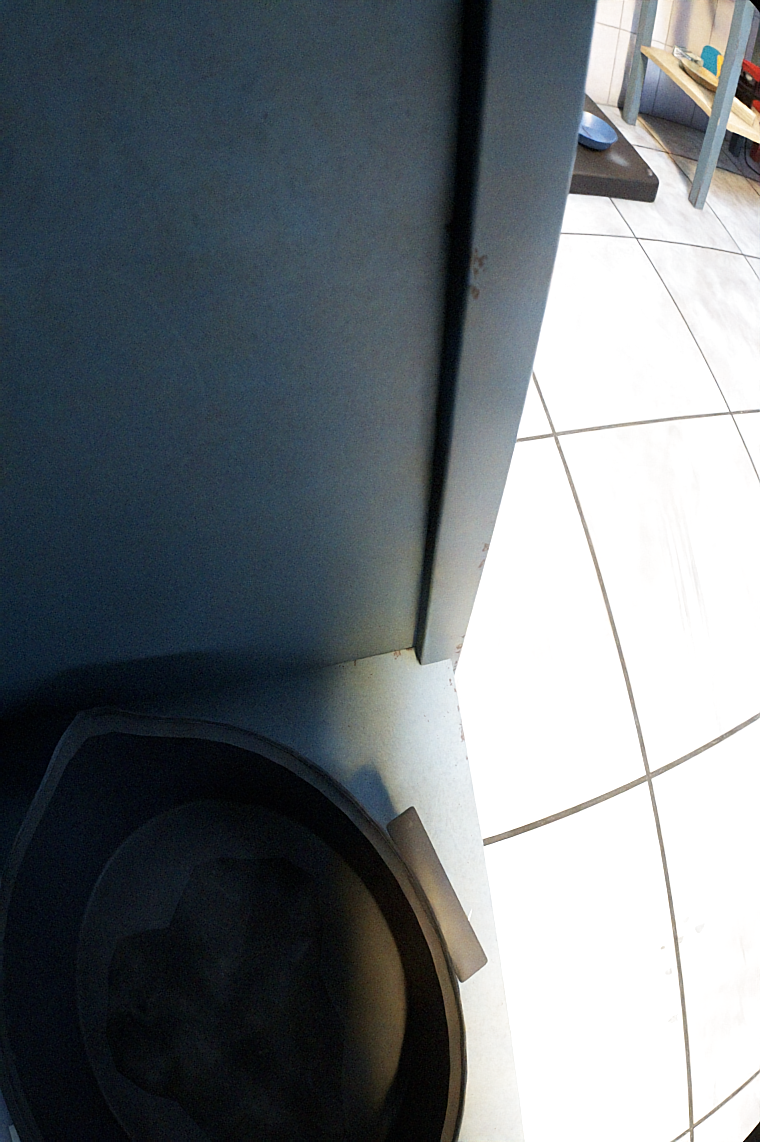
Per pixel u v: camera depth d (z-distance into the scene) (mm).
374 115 144
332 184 161
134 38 104
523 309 196
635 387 761
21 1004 281
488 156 144
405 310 209
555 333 805
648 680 584
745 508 672
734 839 495
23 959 300
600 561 647
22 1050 258
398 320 212
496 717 580
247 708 461
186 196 151
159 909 388
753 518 665
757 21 859
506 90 126
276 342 209
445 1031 278
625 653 599
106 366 194
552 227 167
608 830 521
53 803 334
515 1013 453
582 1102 399
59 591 305
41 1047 280
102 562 293
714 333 823
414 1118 291
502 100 129
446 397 240
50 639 348
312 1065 338
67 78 105
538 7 105
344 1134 312
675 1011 425
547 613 624
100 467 236
